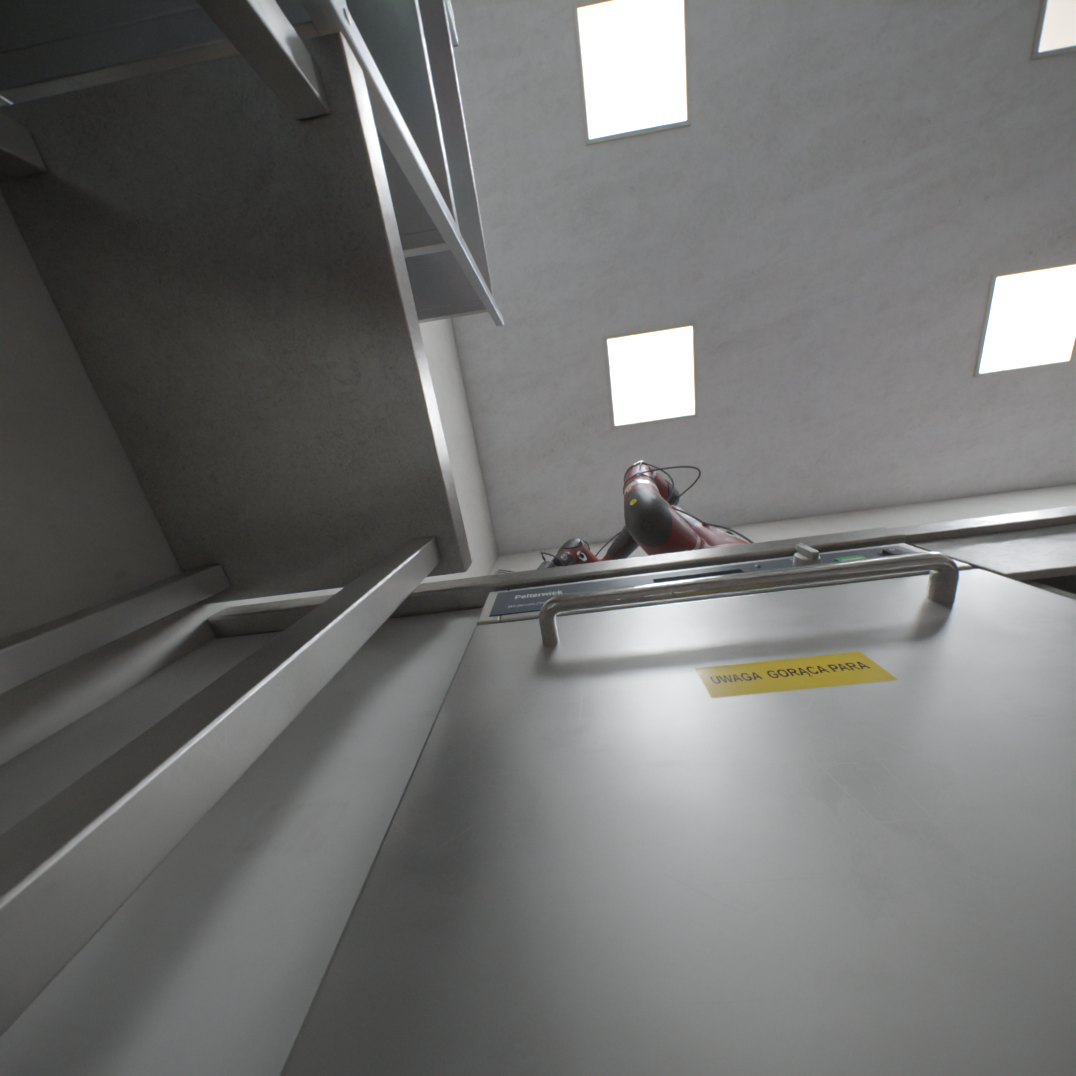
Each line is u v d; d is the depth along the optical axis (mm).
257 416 400
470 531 1768
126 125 328
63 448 365
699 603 348
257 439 408
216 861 200
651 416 2044
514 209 1783
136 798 128
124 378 391
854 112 1650
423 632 420
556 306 1902
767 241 1800
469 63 1628
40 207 347
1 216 344
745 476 2141
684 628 311
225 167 335
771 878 140
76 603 360
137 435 409
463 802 187
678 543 741
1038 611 268
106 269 362
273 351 381
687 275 1849
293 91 298
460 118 926
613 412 2040
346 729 285
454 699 264
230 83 318
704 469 2134
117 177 339
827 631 280
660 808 171
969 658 233
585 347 1957
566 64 1622
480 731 232
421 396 391
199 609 474
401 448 407
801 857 145
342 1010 122
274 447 410
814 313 1887
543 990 120
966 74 1604
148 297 368
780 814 161
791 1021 107
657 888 142
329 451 410
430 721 280
